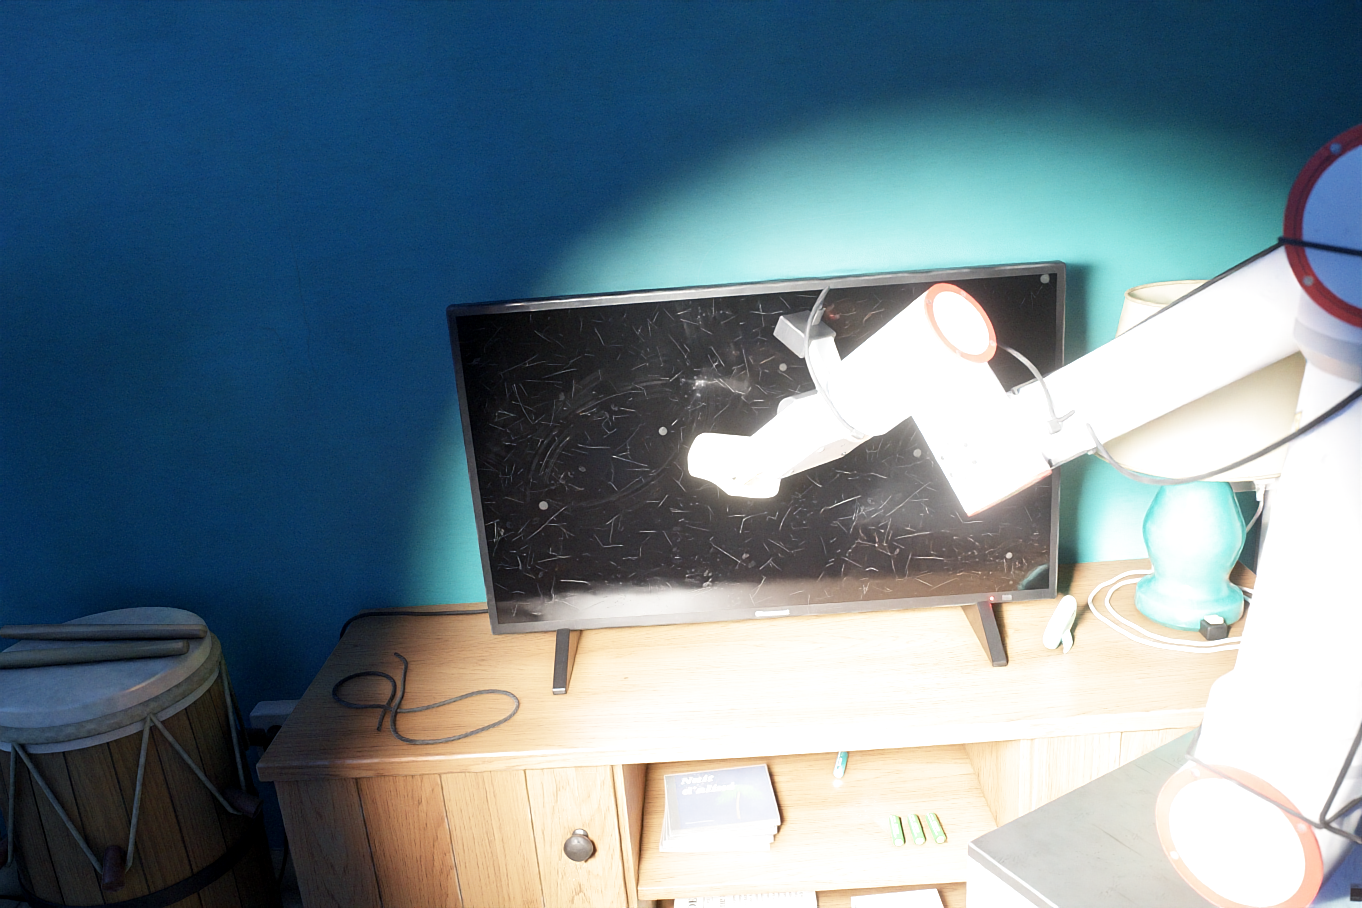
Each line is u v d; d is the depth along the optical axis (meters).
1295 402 1.229
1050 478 1.331
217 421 1.569
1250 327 0.800
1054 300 1.266
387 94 1.430
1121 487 1.578
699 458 1.169
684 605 1.390
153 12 1.401
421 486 1.594
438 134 1.445
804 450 1.024
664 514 1.353
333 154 1.454
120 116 1.442
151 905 1.323
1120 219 1.463
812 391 1.081
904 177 1.452
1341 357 0.610
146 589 1.652
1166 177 1.445
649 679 1.359
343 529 1.616
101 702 1.256
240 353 1.538
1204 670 1.269
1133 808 1.017
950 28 1.394
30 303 1.521
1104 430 0.931
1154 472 1.260
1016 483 0.893
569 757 1.221
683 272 1.495
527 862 1.279
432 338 1.528
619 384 1.304
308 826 1.270
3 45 1.415
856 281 1.264
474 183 1.463
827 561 1.368
